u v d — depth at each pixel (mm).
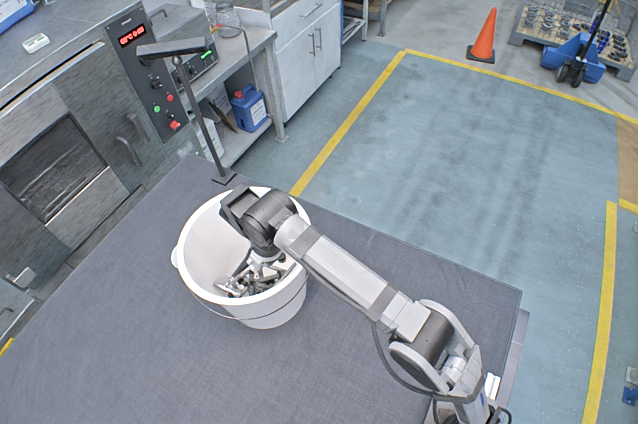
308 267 442
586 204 2030
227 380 766
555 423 1340
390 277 903
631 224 1923
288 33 2067
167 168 1398
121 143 1112
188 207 1074
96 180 1077
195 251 736
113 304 885
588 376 1442
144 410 727
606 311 1619
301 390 748
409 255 940
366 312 417
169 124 1315
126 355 803
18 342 819
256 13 1863
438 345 406
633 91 2753
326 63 2631
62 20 970
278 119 2323
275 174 2286
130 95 1072
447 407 681
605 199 2046
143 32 1054
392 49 3189
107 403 734
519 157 2290
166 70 1200
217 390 753
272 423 709
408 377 754
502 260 1835
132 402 737
